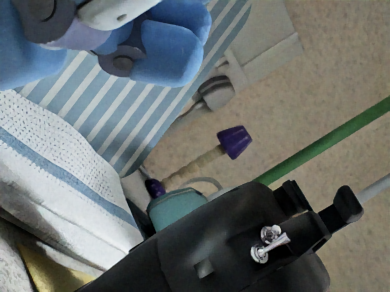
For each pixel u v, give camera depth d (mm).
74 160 621
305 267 298
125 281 278
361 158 1401
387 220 1474
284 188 352
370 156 1411
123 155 779
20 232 487
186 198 811
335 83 1138
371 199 1507
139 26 156
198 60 161
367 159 1416
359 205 294
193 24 169
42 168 543
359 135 1319
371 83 1187
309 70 1077
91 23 119
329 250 1492
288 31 965
